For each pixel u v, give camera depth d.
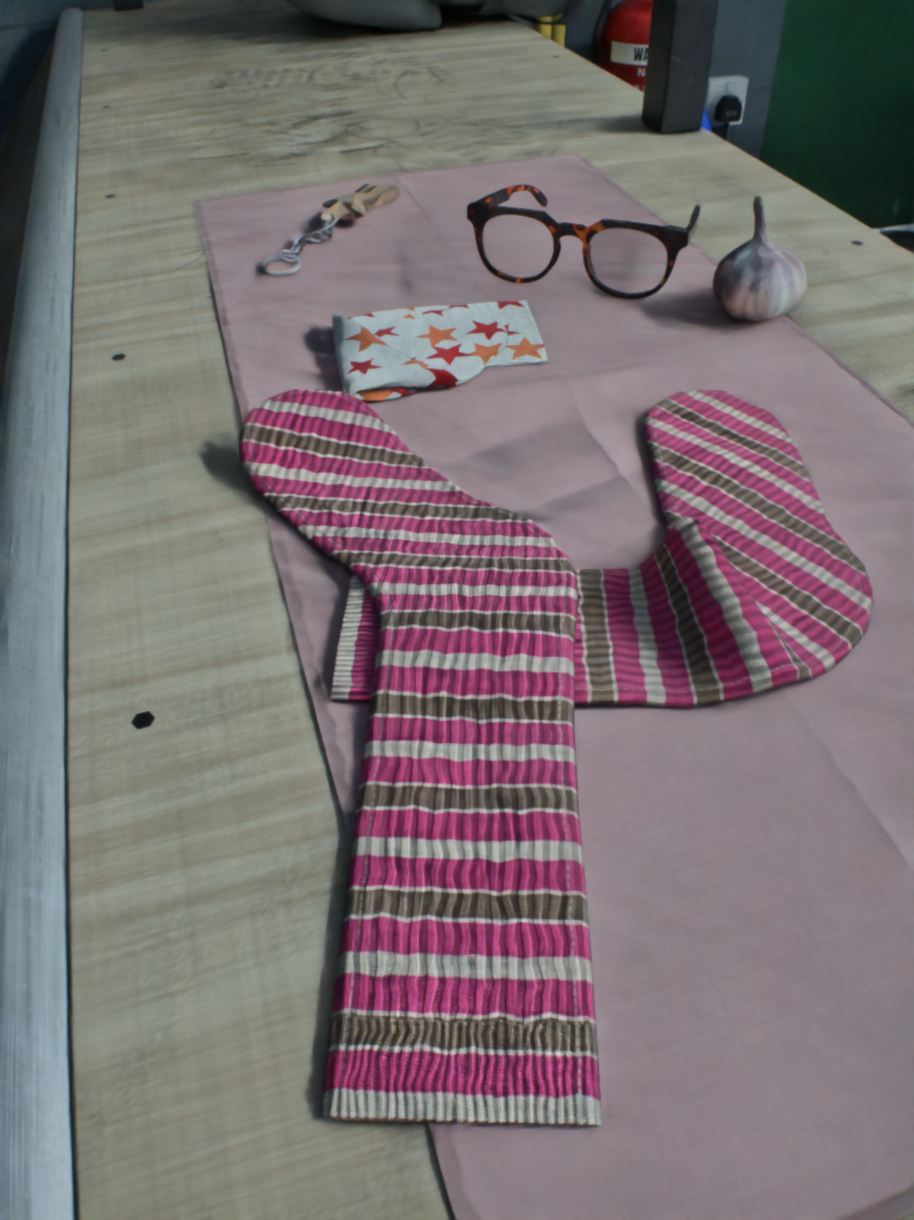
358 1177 0.227
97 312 0.583
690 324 0.549
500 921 0.272
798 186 0.721
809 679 0.343
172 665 0.358
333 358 0.527
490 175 0.744
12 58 1.385
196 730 0.334
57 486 0.445
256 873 0.291
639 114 0.867
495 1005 0.254
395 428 0.458
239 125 0.871
